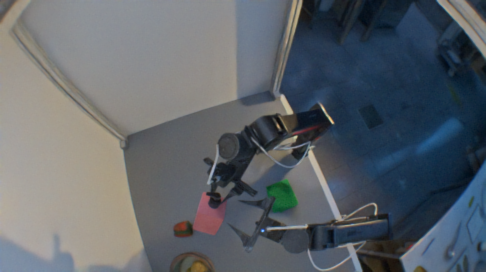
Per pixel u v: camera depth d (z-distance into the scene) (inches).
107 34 19.38
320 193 38.99
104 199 25.88
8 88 9.88
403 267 35.13
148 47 24.47
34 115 14.24
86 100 25.74
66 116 21.20
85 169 23.29
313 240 19.20
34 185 12.19
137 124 38.73
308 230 18.58
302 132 23.39
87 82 23.67
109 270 19.07
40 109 15.49
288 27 29.24
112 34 19.79
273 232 17.89
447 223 39.05
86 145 25.27
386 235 19.91
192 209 36.09
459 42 128.99
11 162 9.54
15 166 10.00
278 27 30.62
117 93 28.90
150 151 39.69
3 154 8.60
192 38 26.55
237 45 31.27
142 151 39.52
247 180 39.10
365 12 111.41
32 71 14.05
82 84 23.39
